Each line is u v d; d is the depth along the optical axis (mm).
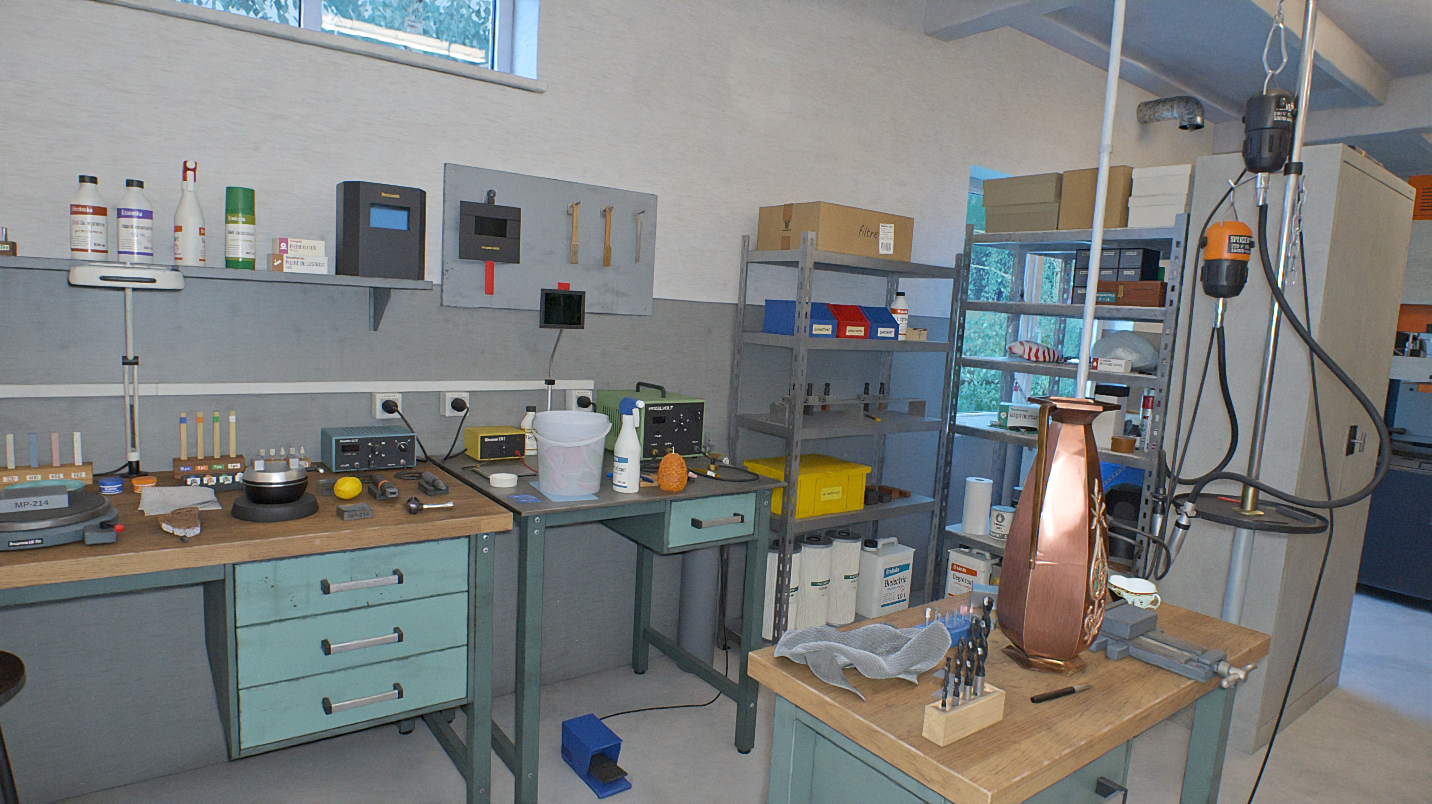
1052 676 1099
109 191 1867
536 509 1862
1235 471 2571
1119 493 3190
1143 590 1380
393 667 1730
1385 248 2702
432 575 1756
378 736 2380
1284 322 2446
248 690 1558
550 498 1969
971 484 3431
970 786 832
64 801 1959
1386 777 2431
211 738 2156
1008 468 4312
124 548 1408
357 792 2102
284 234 2108
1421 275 4831
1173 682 1097
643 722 2568
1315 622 2770
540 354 2598
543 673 2760
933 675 1082
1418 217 4904
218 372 2058
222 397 2071
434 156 2314
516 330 2537
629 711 2623
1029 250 3560
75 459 1815
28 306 1803
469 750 1891
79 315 1864
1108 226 2893
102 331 1896
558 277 2582
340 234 2075
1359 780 2410
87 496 1539
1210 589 2640
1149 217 2788
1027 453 4291
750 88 2956
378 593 1690
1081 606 1077
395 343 2319
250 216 1938
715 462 2565
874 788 1042
